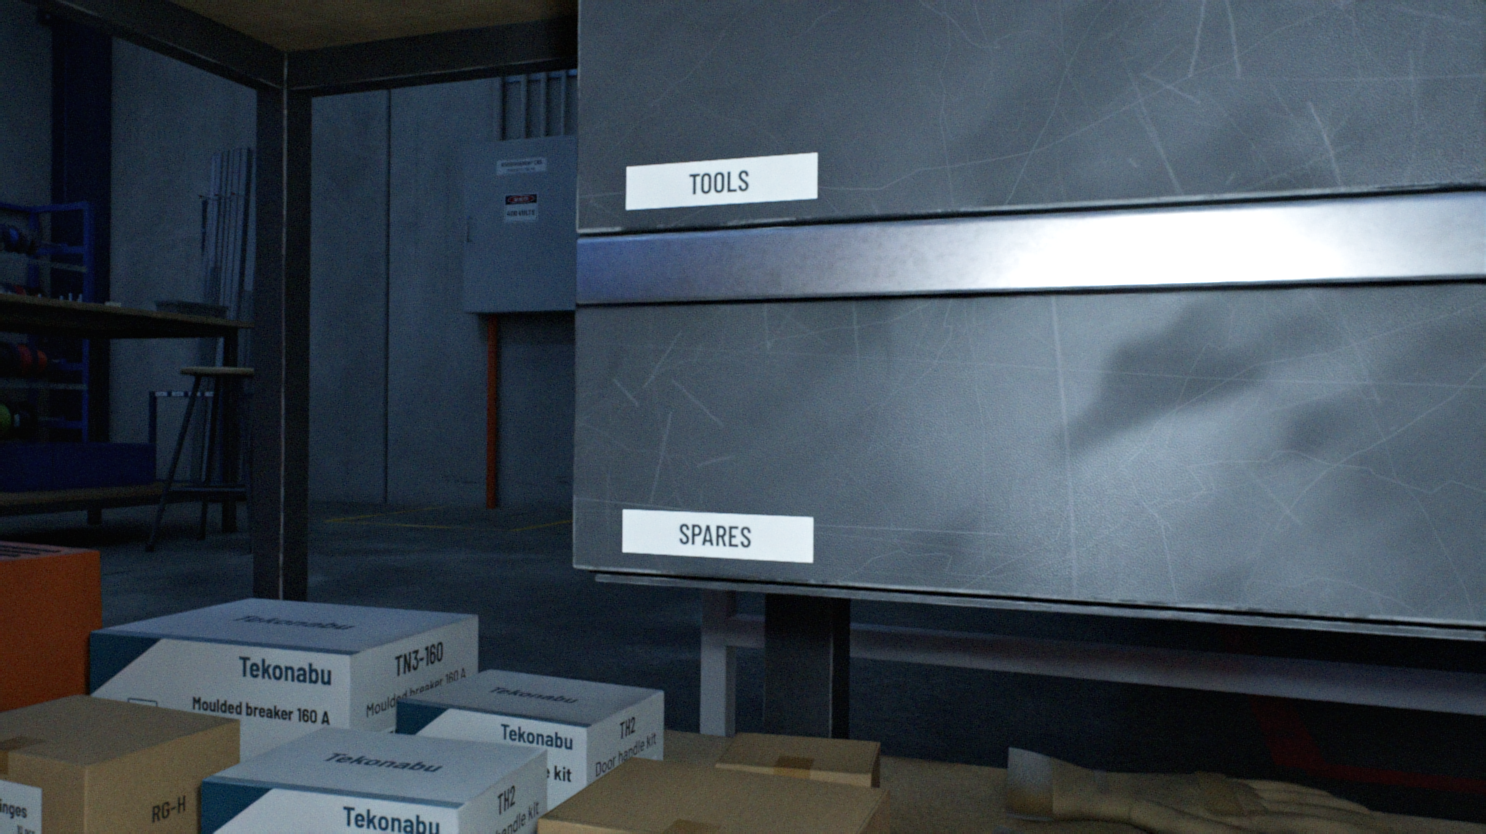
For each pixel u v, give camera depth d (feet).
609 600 9.606
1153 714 6.023
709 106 1.314
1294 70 1.100
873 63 1.246
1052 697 6.373
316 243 20.638
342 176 20.432
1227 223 1.043
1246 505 1.116
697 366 1.320
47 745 2.185
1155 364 1.145
